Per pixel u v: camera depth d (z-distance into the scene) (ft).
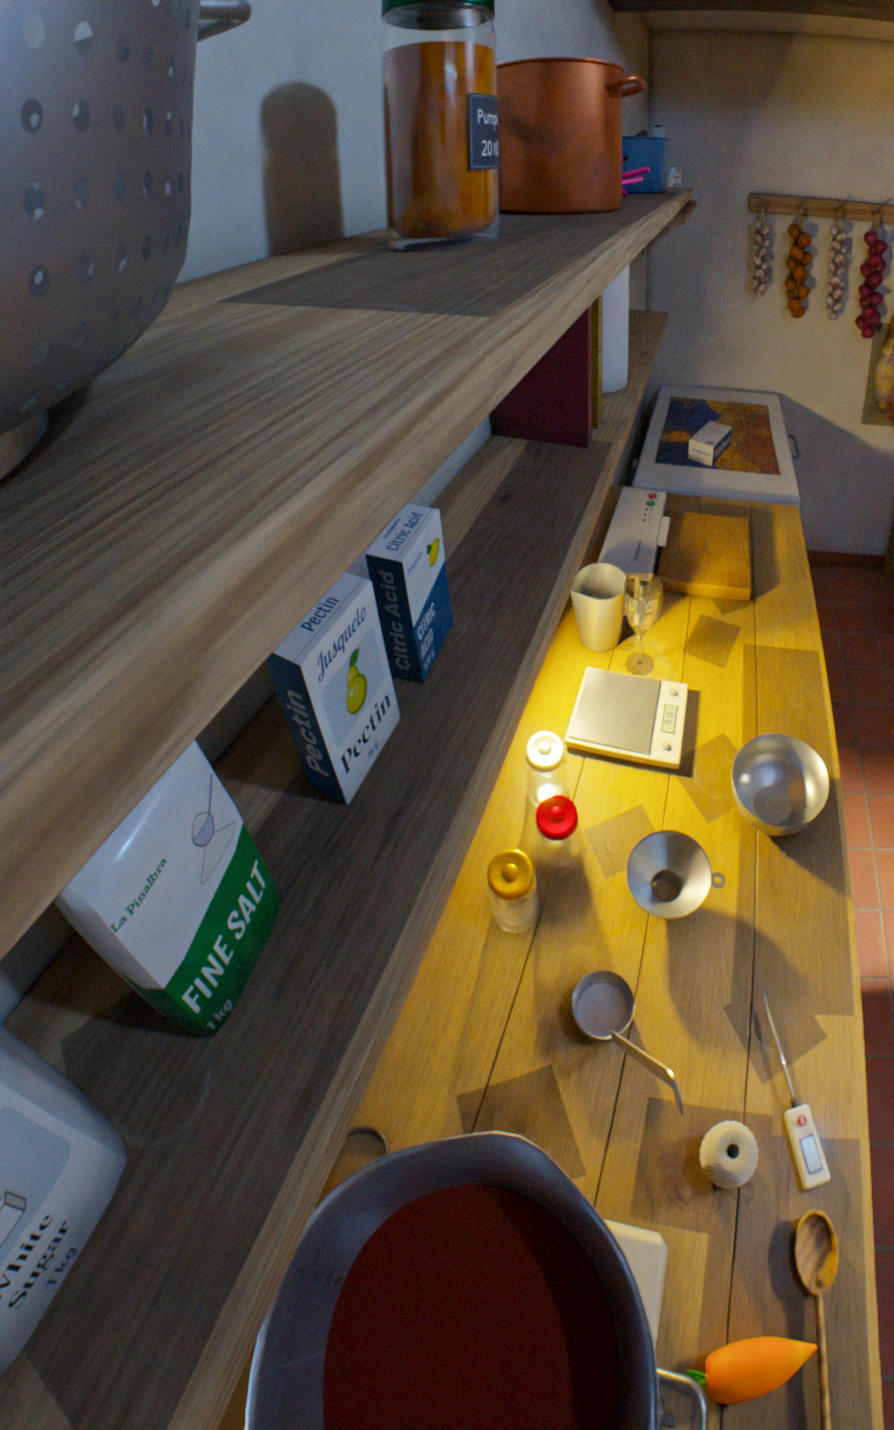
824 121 7.329
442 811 1.025
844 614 7.812
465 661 1.442
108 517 0.252
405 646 1.330
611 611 3.601
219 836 0.638
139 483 0.289
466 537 1.982
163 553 0.232
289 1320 0.425
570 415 2.619
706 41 7.490
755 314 8.311
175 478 0.300
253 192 1.180
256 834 0.896
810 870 2.174
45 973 0.483
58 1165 0.225
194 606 0.214
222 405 0.409
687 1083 1.376
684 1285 0.747
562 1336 0.532
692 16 6.778
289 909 0.769
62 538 0.227
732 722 3.103
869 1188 0.903
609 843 2.428
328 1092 0.497
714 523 4.917
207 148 1.024
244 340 0.583
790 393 8.459
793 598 4.109
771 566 4.498
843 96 7.160
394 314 0.678
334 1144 0.441
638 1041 1.547
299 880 0.828
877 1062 2.619
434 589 1.435
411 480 0.420
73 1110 0.283
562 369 2.571
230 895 0.630
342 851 0.906
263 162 1.201
